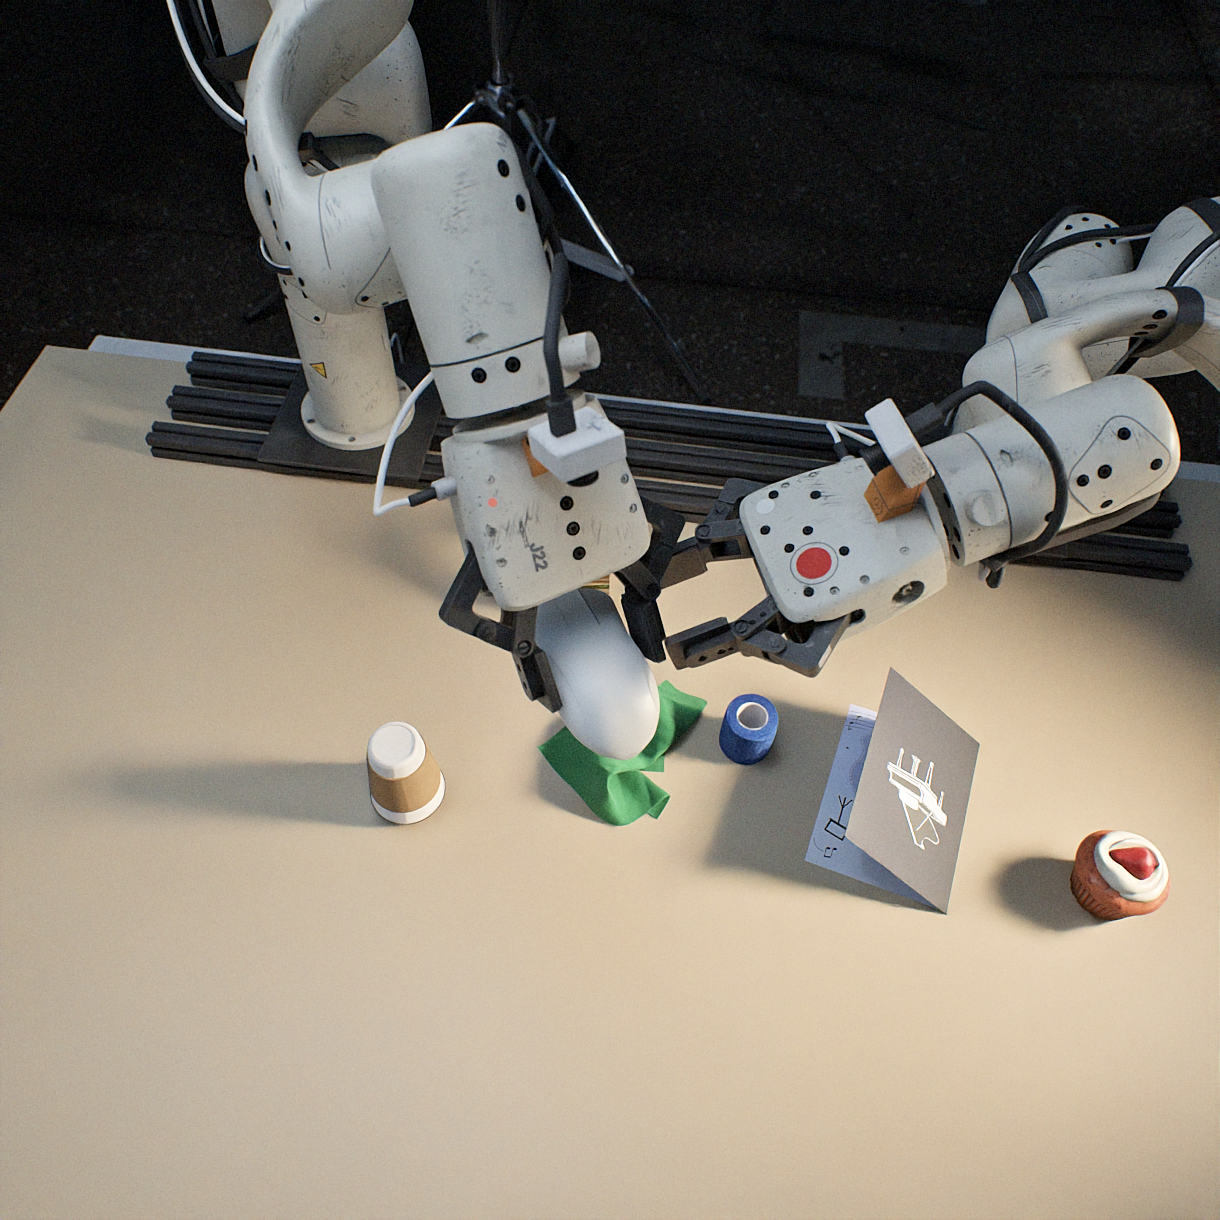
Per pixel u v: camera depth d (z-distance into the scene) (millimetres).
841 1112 801
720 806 949
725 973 861
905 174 2853
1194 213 826
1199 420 2310
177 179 2725
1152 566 1107
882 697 935
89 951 855
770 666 1041
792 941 878
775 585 604
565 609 645
